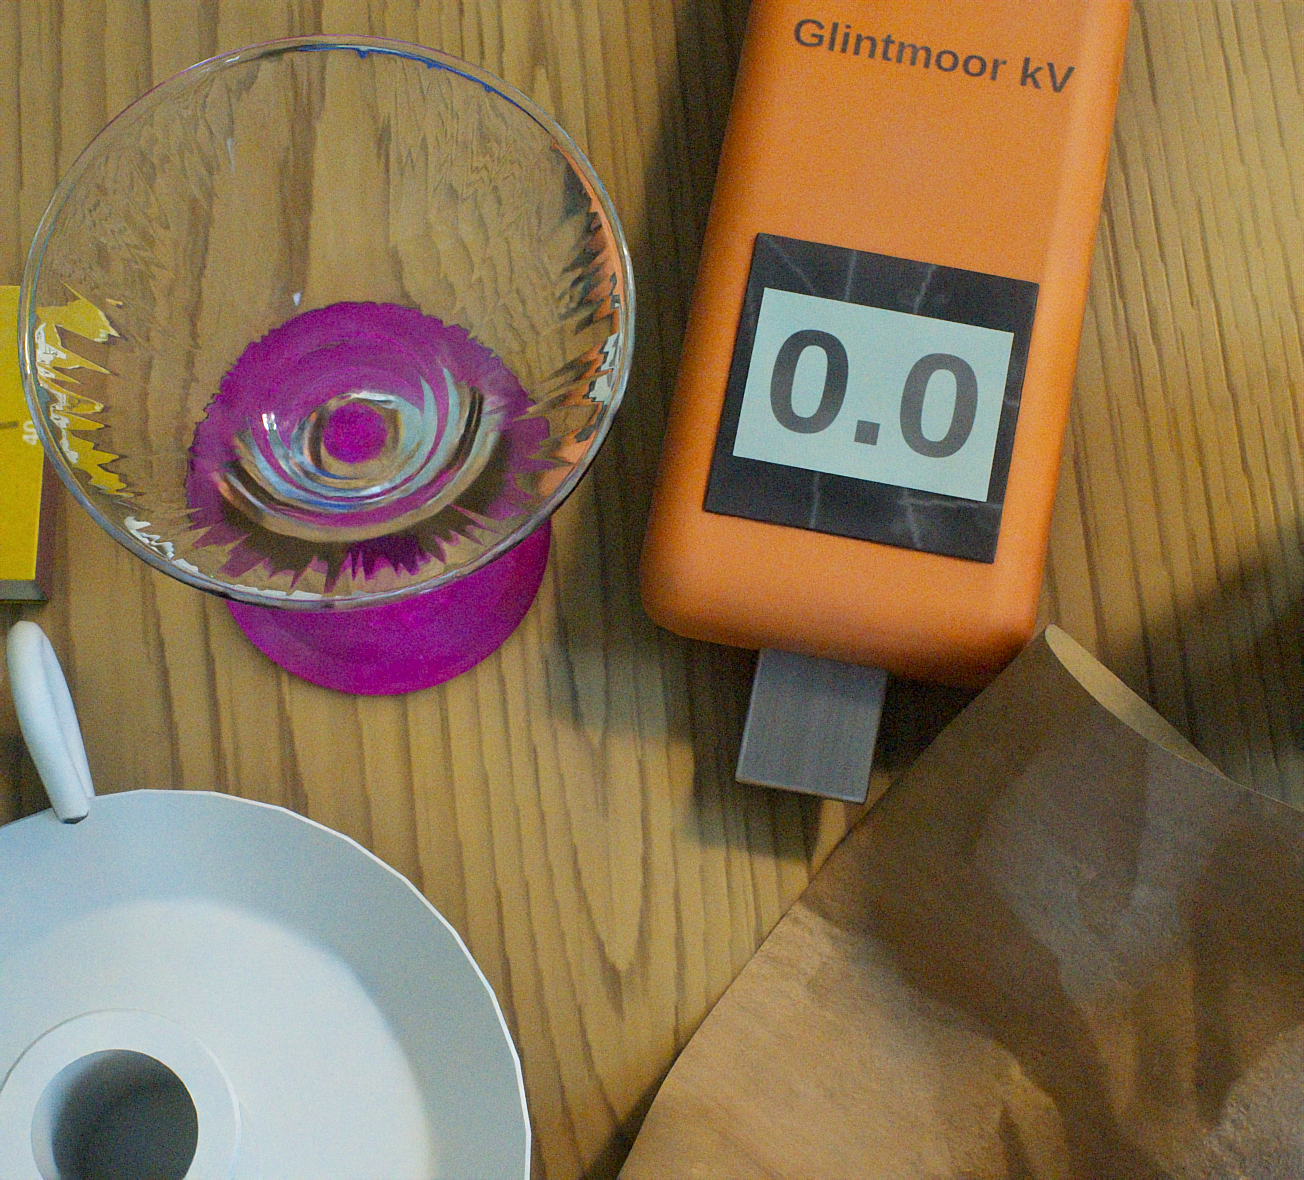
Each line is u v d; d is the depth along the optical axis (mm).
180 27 550
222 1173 441
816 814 512
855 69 521
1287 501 527
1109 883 475
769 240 511
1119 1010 480
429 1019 495
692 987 504
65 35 550
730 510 498
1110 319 536
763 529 498
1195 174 544
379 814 511
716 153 544
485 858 509
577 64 549
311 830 494
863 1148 495
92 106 546
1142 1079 475
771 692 505
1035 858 479
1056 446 507
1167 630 521
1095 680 502
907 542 497
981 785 484
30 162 543
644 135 545
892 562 497
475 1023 489
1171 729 508
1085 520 526
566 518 526
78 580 522
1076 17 524
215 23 551
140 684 517
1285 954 464
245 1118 481
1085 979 483
